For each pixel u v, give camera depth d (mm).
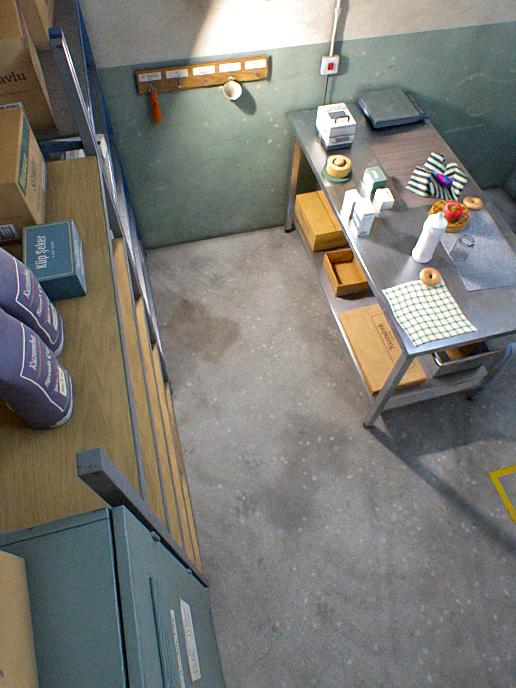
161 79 2293
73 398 936
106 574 597
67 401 881
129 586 596
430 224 1899
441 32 2502
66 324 1029
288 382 2738
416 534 2317
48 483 848
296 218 3118
